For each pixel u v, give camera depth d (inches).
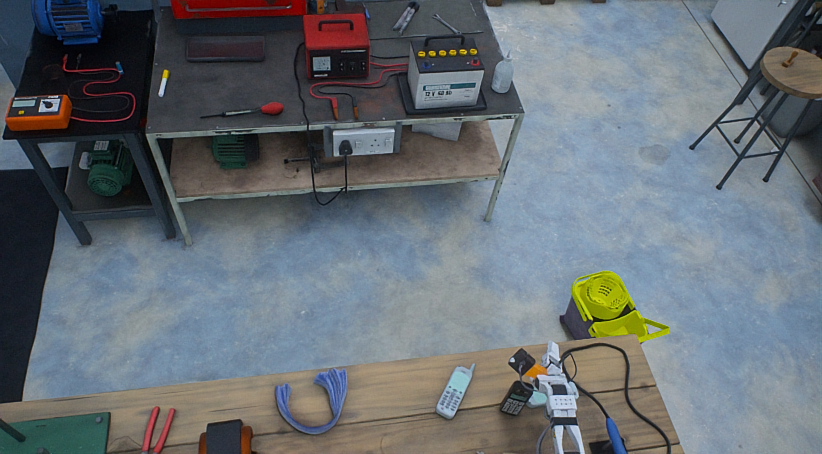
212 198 98.34
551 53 145.92
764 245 116.73
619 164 126.40
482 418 58.69
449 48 89.06
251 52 96.43
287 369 95.77
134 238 107.74
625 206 119.95
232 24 97.96
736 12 147.18
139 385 92.66
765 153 119.55
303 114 89.51
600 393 61.04
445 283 106.89
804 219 121.22
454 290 106.20
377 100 92.31
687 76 144.49
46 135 83.82
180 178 98.62
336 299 103.55
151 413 56.76
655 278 110.59
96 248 106.01
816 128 137.05
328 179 100.68
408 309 103.41
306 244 109.56
